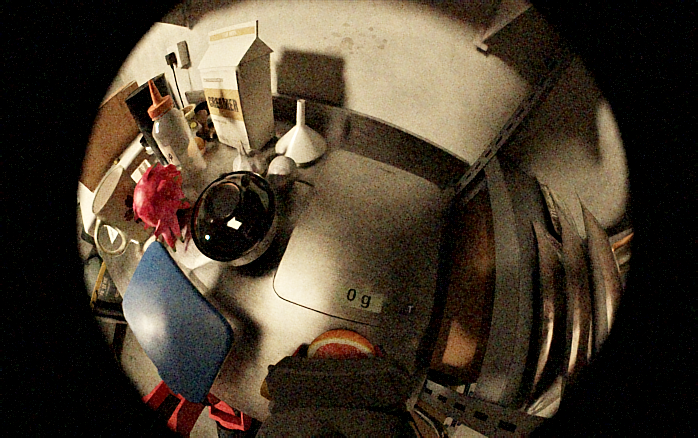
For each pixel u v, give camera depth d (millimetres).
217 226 153
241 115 224
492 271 253
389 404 65
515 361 94
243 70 162
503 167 241
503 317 139
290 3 148
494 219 227
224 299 189
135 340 396
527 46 96
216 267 205
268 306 201
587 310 53
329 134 368
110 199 85
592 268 62
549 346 76
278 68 284
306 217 246
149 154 256
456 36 150
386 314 206
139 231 157
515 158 277
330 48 233
